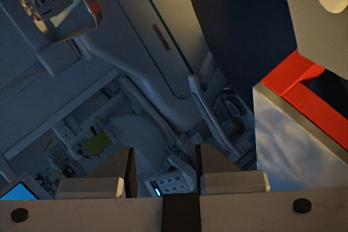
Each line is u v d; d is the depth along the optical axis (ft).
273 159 2.590
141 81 5.460
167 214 0.514
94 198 0.590
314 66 2.232
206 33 4.884
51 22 3.256
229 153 8.467
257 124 2.476
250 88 4.951
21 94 7.986
